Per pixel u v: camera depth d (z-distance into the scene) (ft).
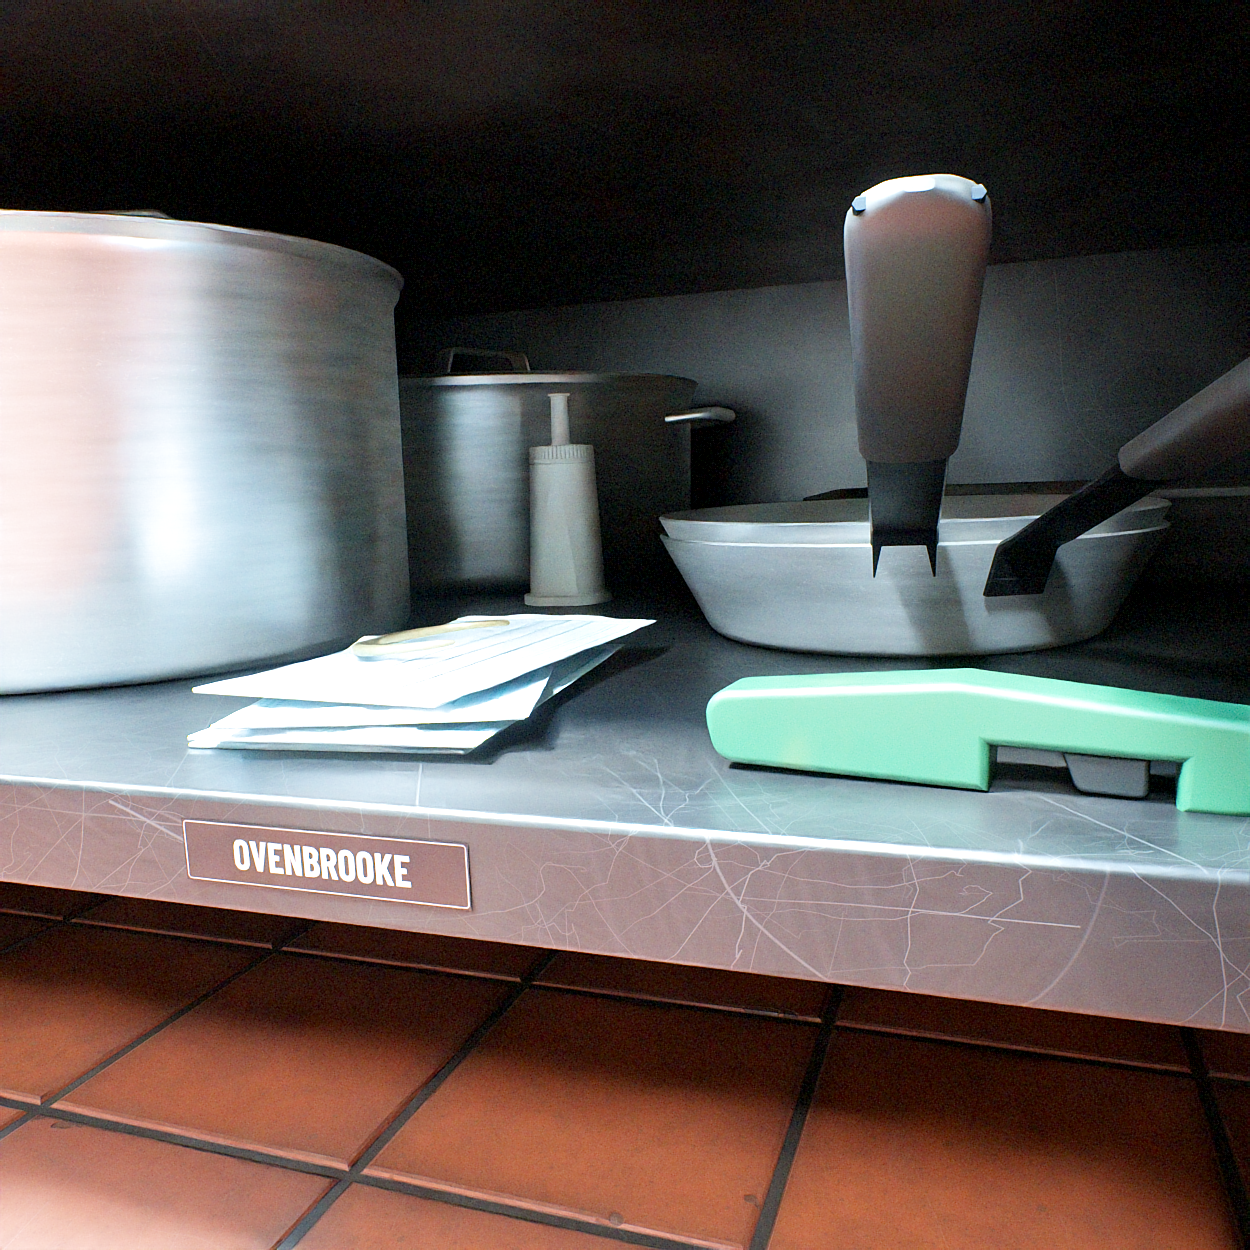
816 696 0.917
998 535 1.353
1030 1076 1.519
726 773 0.956
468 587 2.443
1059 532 1.271
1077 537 1.366
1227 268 2.838
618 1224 1.260
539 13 1.252
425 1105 1.507
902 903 0.765
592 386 2.435
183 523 1.484
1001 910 0.742
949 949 0.759
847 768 0.914
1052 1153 1.350
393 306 1.927
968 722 0.864
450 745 1.017
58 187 1.886
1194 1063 1.546
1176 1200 1.258
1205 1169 1.310
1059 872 0.725
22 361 1.381
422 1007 1.787
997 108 1.660
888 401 0.938
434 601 2.378
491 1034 1.692
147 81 1.412
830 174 2.003
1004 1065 1.549
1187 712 0.802
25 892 2.377
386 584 1.809
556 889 0.858
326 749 1.089
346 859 0.921
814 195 2.155
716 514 1.985
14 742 1.185
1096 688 0.865
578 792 0.917
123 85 1.423
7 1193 1.355
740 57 1.411
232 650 1.543
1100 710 0.821
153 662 1.485
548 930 0.866
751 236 2.517
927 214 0.684
